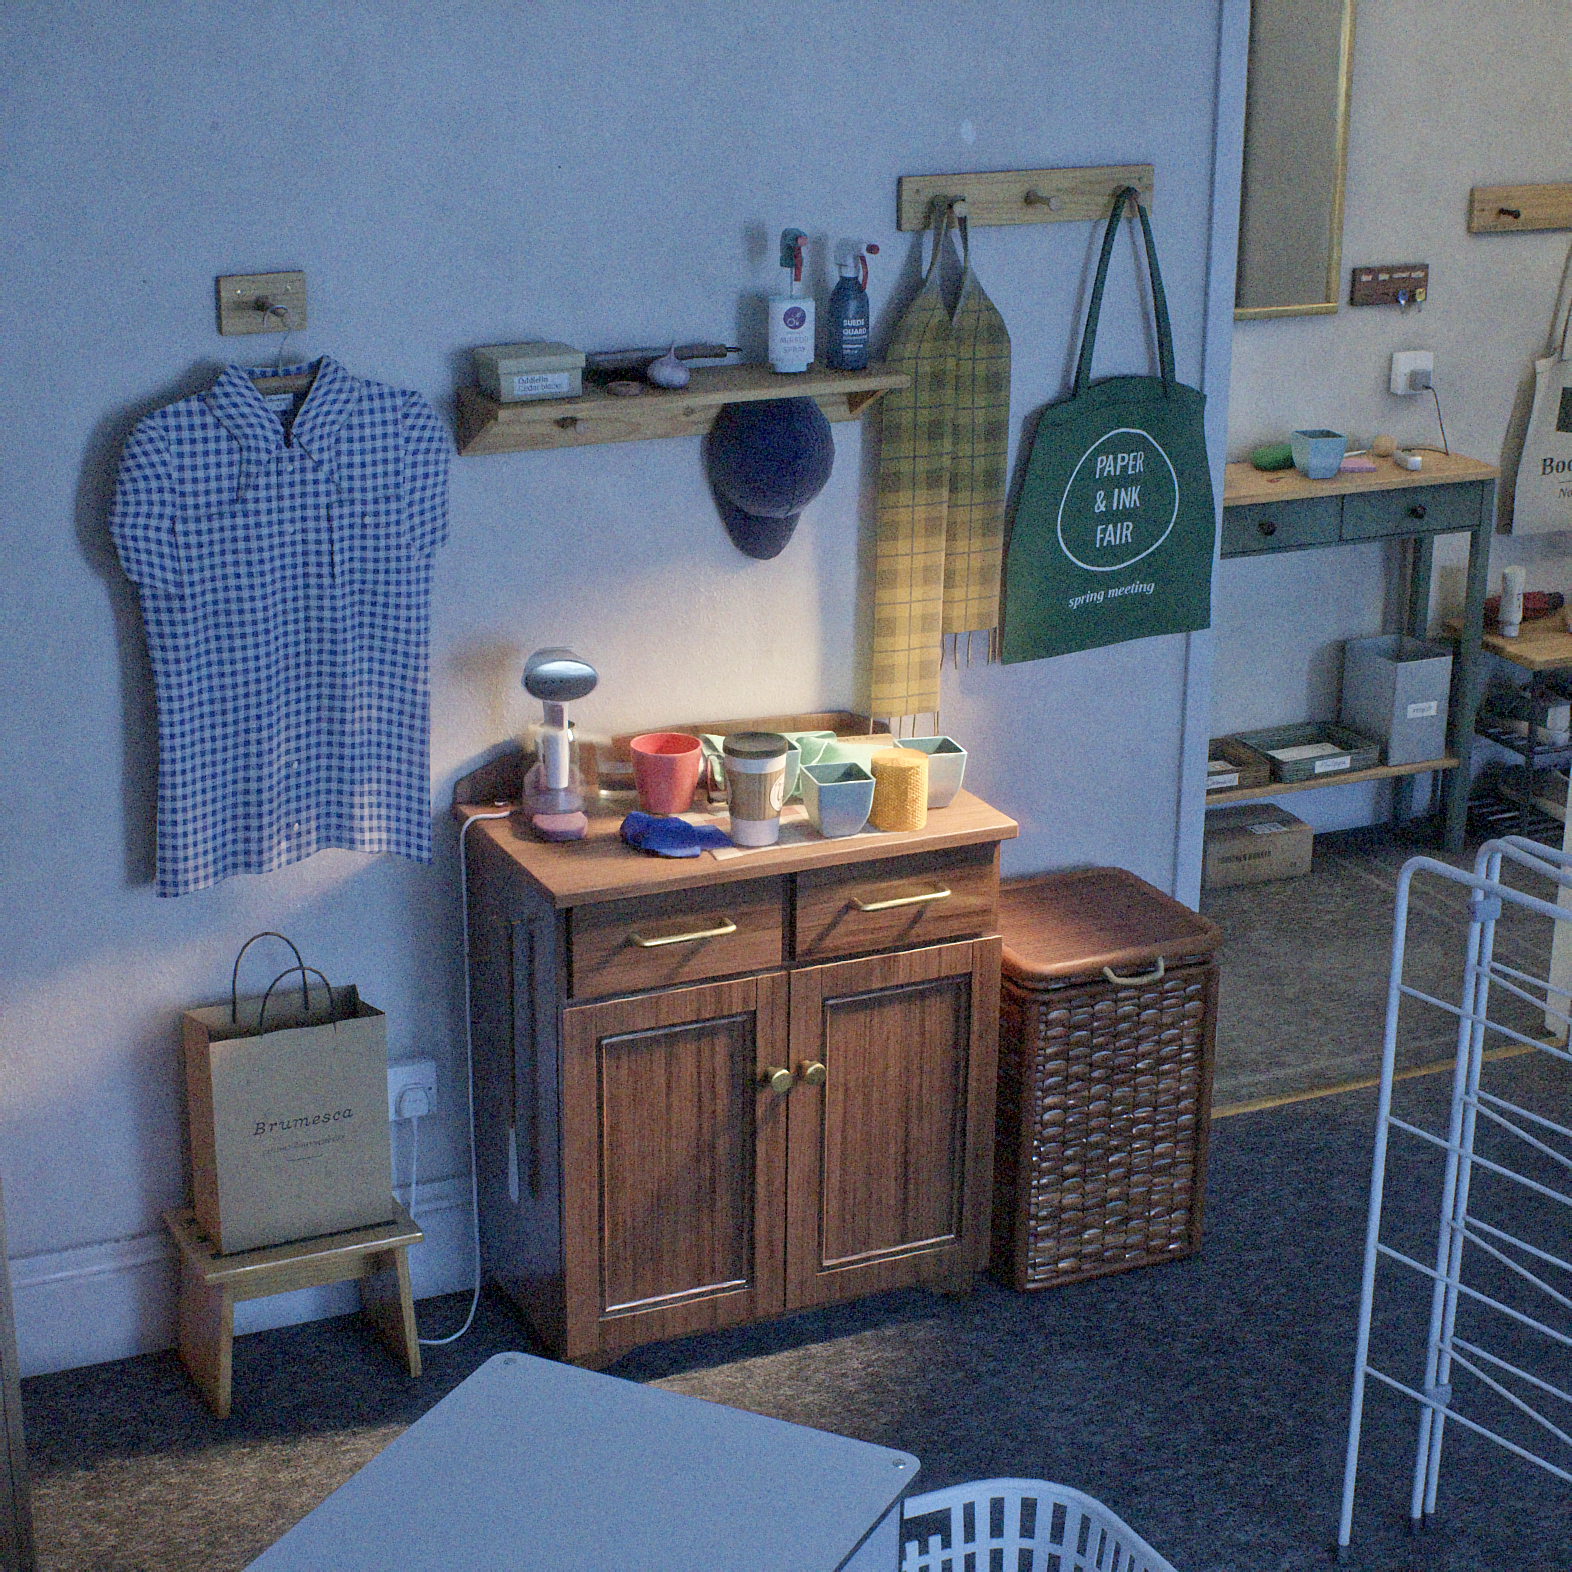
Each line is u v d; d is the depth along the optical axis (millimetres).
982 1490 3851
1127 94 4698
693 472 4586
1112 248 4771
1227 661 6624
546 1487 2677
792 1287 4622
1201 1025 4829
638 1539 2601
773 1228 4574
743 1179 4529
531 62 4282
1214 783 6421
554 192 4357
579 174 4364
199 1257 4413
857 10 4466
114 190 4091
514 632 4543
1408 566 6754
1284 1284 4874
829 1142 4578
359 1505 2645
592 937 4293
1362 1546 4167
